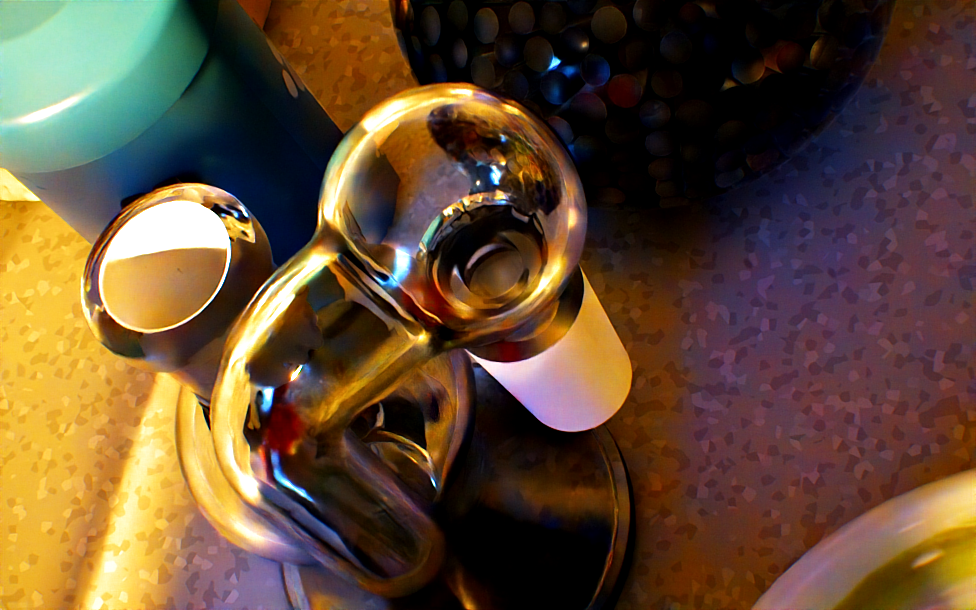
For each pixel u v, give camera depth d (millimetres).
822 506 279
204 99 278
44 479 324
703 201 306
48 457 325
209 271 229
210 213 215
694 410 292
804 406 286
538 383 205
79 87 261
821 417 285
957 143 296
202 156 283
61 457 325
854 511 277
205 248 225
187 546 310
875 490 278
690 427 291
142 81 264
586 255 308
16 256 345
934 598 255
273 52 298
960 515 250
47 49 261
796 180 302
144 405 324
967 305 285
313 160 306
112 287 218
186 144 279
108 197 283
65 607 313
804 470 282
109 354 330
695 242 303
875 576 254
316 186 308
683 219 305
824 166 301
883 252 292
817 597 252
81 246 341
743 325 295
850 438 282
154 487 316
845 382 286
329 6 346
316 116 310
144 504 316
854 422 283
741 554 280
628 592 283
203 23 271
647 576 283
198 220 219
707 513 284
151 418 322
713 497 285
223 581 305
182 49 267
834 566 251
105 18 261
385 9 341
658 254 304
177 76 269
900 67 304
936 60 303
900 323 287
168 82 268
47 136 265
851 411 284
